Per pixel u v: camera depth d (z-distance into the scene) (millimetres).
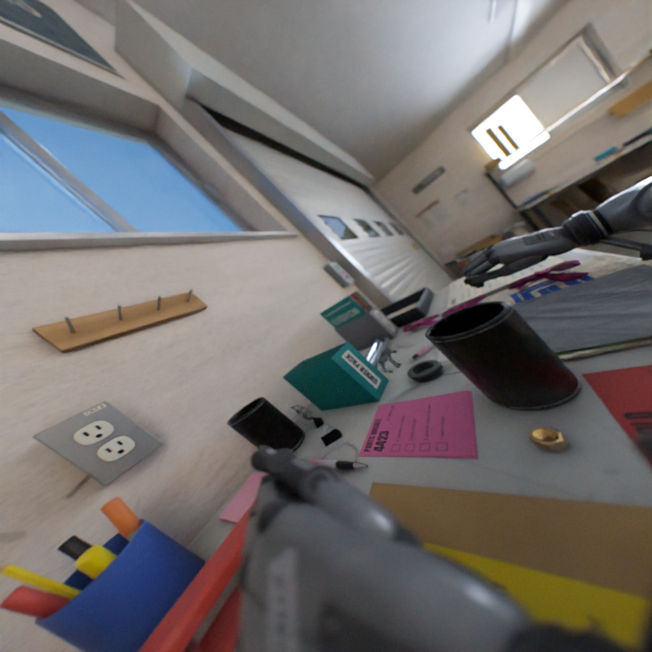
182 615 163
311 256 1034
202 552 280
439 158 3291
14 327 330
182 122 988
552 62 2539
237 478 395
